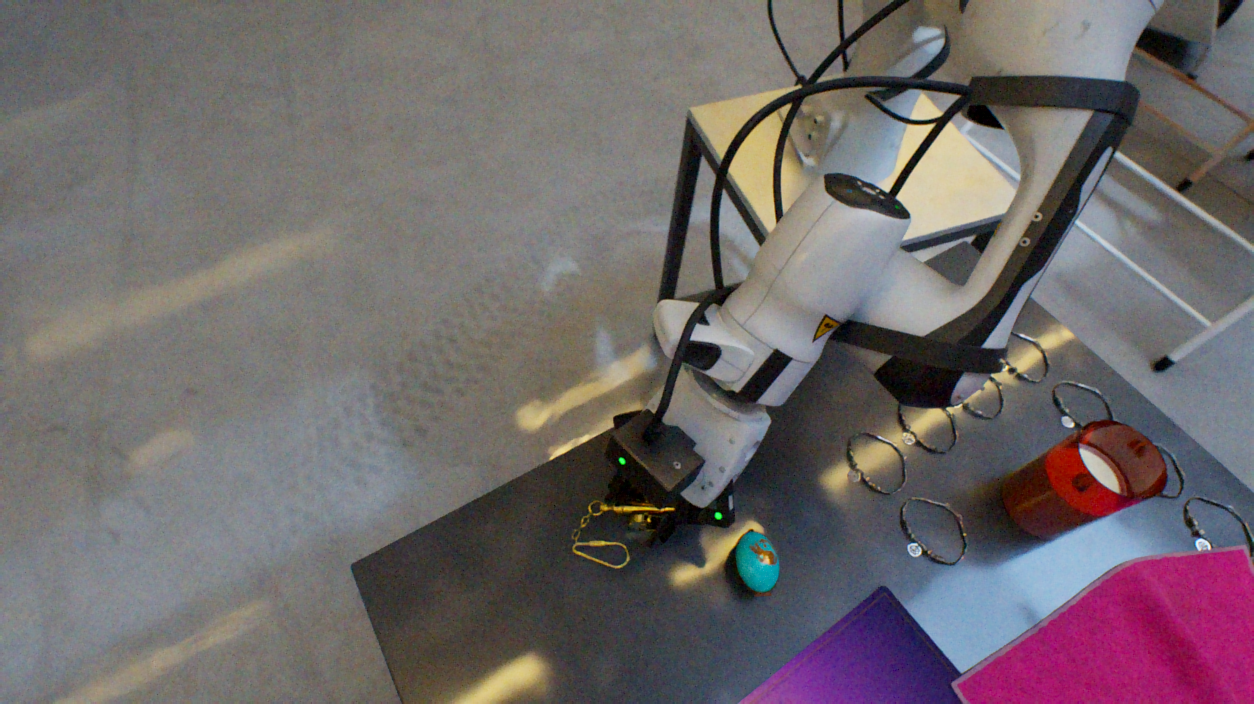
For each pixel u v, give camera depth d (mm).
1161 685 558
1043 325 771
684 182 1199
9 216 1892
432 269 1793
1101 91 398
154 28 2426
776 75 2289
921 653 573
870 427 696
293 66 2296
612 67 2303
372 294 1745
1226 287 1790
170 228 1870
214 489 1444
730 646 577
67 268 1786
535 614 590
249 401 1565
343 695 1225
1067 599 600
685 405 546
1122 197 1980
